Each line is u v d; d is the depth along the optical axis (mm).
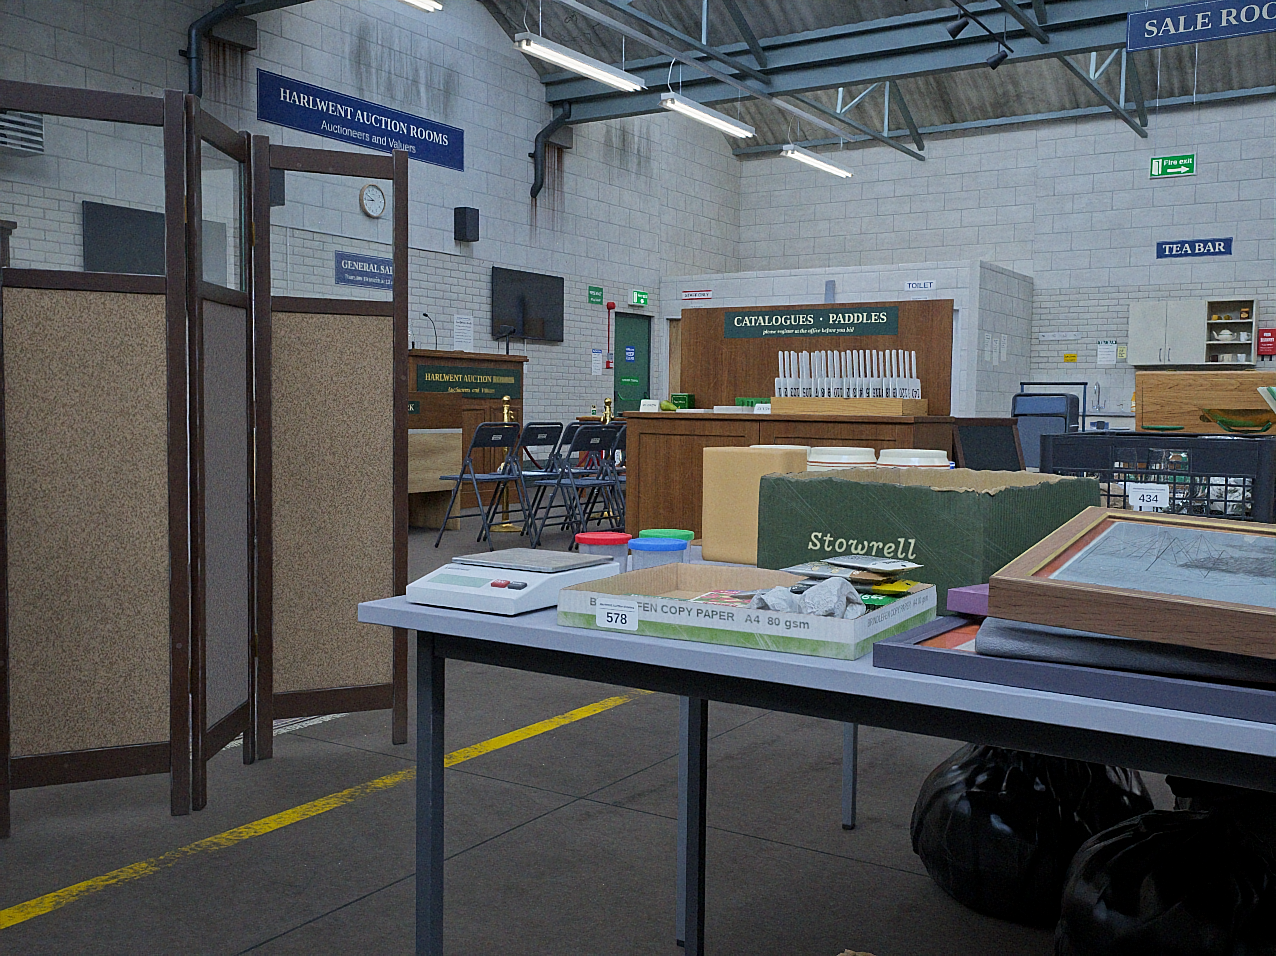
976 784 2321
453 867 2486
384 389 3296
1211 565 1122
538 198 13492
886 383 5295
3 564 2596
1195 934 1757
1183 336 14056
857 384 5335
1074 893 1916
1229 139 14022
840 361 5781
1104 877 1894
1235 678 980
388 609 1409
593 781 3059
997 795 2270
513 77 13043
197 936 2160
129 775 2727
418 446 8573
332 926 2204
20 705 2631
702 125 16402
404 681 3362
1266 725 935
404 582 3345
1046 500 1483
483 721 3618
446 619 1362
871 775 3141
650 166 15372
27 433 2605
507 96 12973
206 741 2842
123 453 2686
